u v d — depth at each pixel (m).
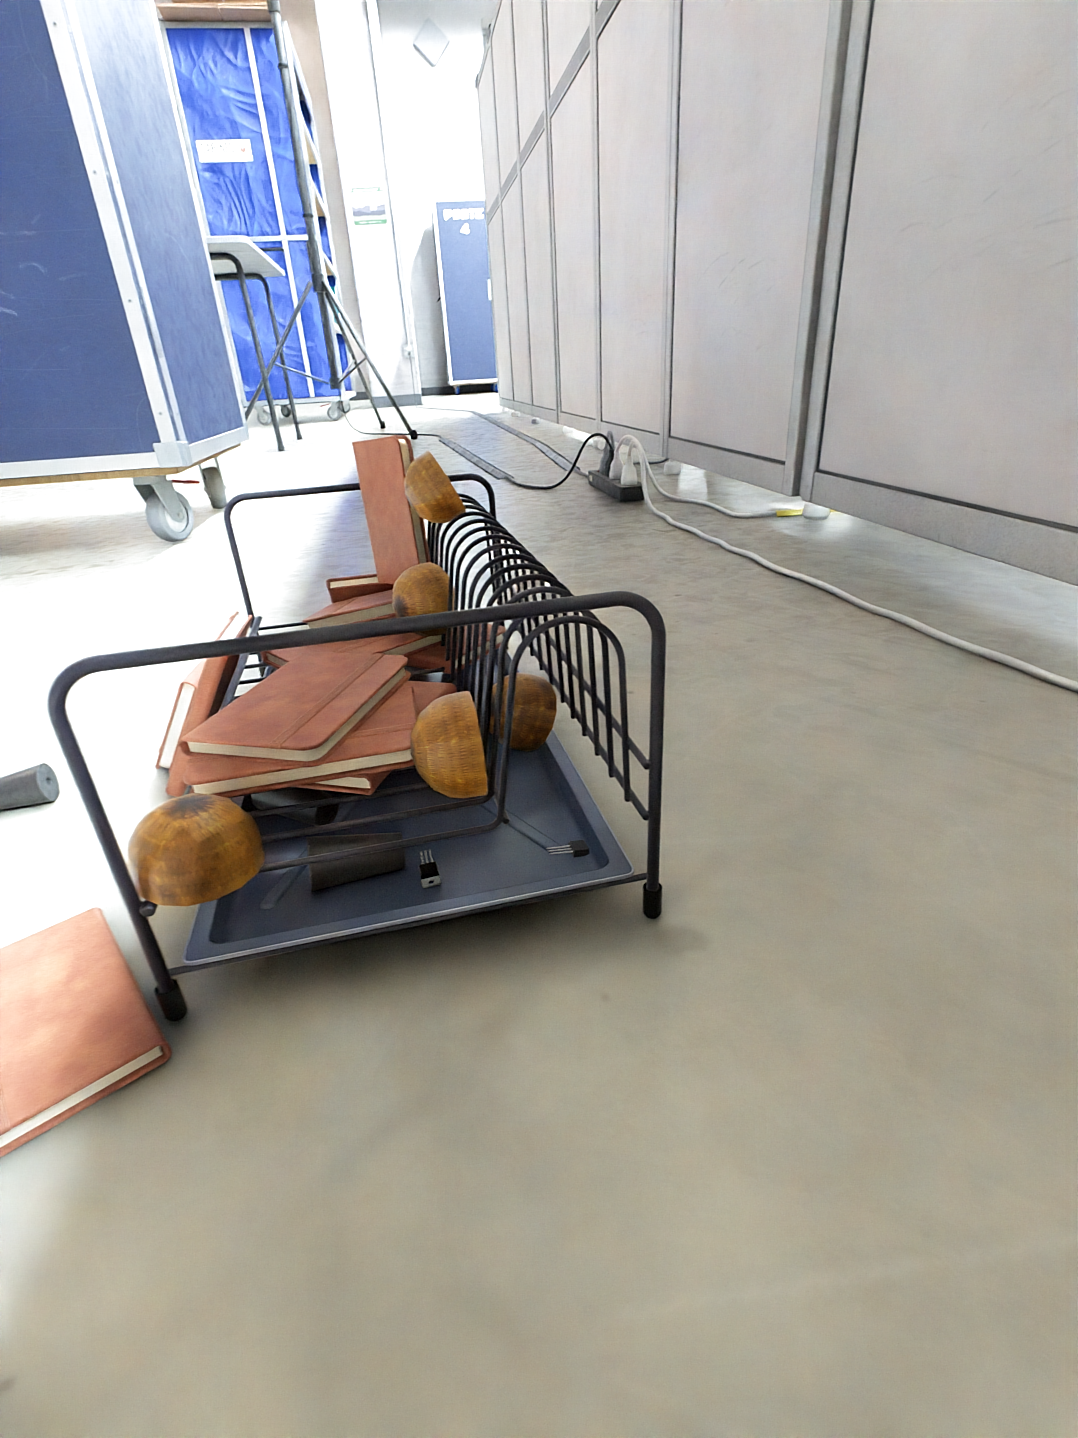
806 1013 0.317
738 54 1.237
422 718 0.356
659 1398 0.202
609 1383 0.206
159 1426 0.203
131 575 1.139
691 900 0.387
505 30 3.144
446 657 0.536
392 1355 0.214
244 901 0.379
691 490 1.575
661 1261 0.233
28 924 0.398
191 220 1.460
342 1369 0.212
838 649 0.697
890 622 0.757
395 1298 0.228
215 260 2.701
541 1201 0.252
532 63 2.727
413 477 0.537
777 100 1.138
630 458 1.460
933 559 0.968
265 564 1.157
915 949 0.347
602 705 0.389
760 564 0.993
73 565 1.229
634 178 1.808
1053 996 0.318
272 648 0.267
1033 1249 0.230
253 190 4.284
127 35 1.202
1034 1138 0.262
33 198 1.023
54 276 1.066
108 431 1.165
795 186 1.119
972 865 0.400
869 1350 0.209
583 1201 0.251
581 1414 0.200
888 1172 0.254
